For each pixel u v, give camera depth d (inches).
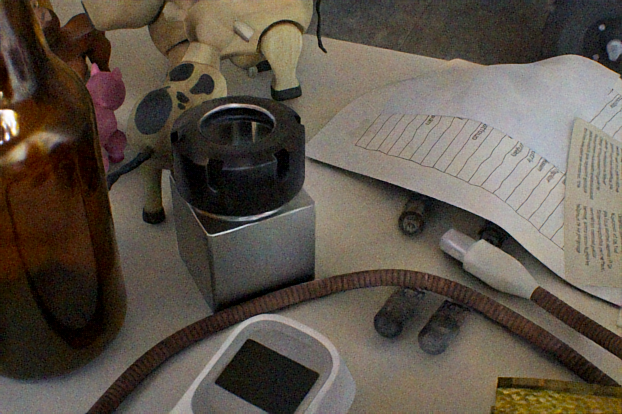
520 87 15.77
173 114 13.31
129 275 13.66
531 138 15.24
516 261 13.23
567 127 15.51
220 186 11.69
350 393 10.60
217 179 11.63
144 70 19.14
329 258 14.06
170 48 16.59
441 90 16.27
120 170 13.38
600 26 69.65
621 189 15.19
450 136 15.42
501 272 13.08
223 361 10.00
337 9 89.92
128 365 12.12
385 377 12.01
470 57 81.59
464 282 13.61
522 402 10.60
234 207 11.74
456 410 11.53
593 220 14.56
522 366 12.18
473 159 14.97
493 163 14.89
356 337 12.64
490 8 90.92
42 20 16.50
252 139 12.89
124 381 11.49
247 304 12.74
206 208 11.87
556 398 10.59
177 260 13.97
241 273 12.54
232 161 11.39
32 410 11.40
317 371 9.79
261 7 16.55
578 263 13.81
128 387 11.49
